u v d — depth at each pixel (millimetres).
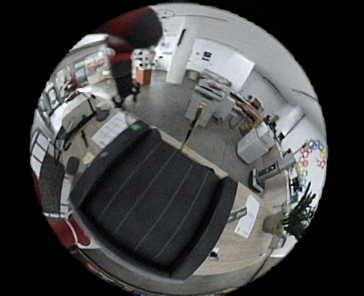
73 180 189
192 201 179
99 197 124
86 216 73
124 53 83
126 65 126
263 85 3658
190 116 2066
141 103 2161
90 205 103
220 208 151
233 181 194
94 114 436
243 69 2989
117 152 163
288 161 661
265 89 3783
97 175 124
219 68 4000
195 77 5124
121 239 90
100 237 57
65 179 384
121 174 171
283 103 2945
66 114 178
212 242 104
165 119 1981
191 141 1806
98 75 2557
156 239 115
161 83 3472
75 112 249
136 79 2731
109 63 91
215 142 1985
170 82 3518
